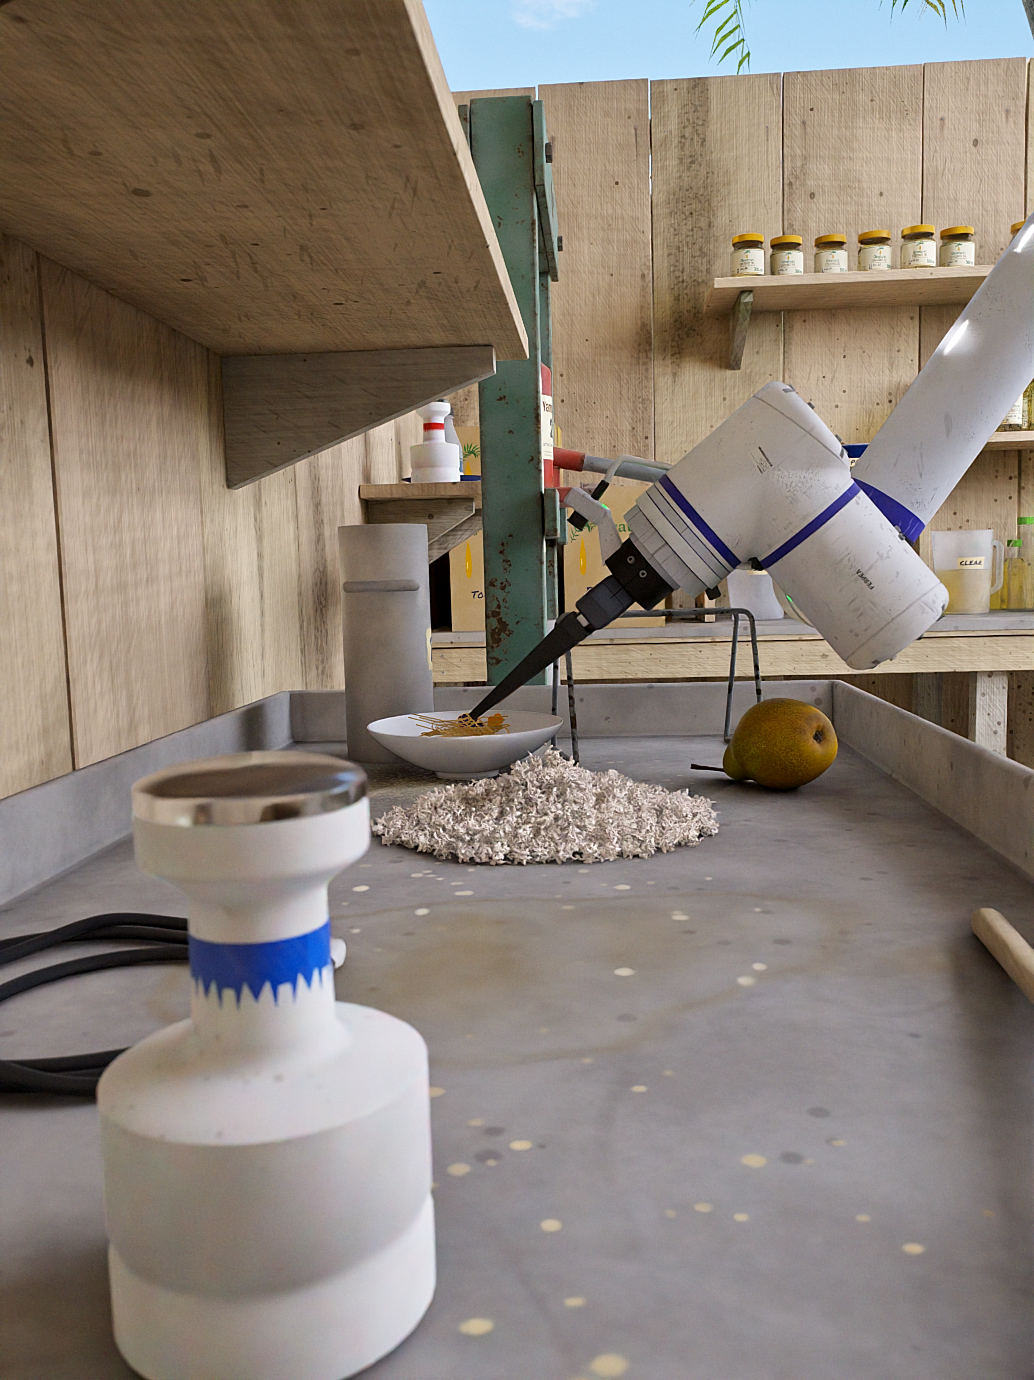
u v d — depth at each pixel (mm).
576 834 744
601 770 1053
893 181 2711
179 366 1053
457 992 506
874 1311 283
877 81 2689
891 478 1010
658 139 2741
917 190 2710
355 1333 263
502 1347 274
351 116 567
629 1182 346
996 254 2713
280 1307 256
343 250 800
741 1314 283
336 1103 261
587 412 2825
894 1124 377
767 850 742
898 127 2697
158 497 997
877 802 880
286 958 271
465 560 2401
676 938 571
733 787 955
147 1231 257
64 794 742
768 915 605
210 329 1040
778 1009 477
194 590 1082
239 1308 255
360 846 276
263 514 1308
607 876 690
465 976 526
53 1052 453
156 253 794
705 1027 460
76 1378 267
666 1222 324
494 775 1038
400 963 546
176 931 580
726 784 969
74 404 840
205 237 760
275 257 812
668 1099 399
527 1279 300
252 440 1174
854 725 1128
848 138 2708
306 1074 271
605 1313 285
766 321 2769
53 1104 408
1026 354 987
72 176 639
